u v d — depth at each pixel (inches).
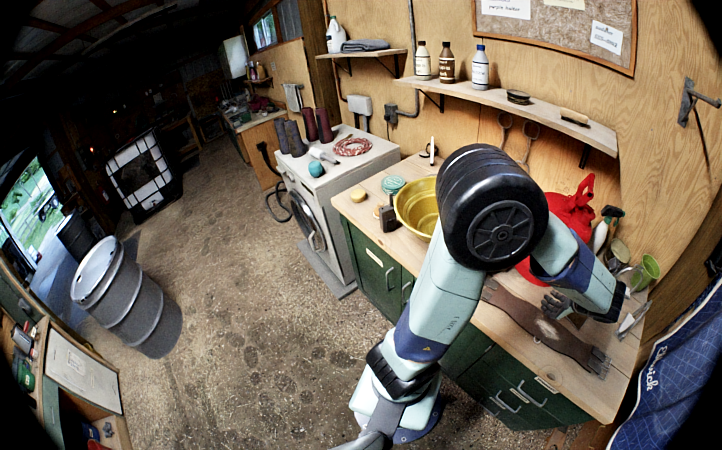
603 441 11.05
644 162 15.24
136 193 99.42
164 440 26.84
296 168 50.18
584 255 8.19
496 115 33.86
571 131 18.21
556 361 16.19
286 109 98.83
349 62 56.98
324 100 69.06
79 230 72.77
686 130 7.44
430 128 47.73
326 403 42.12
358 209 39.50
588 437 15.92
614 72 14.41
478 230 7.00
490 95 26.97
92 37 41.96
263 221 94.24
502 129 33.29
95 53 62.59
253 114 104.51
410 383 13.55
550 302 19.36
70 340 24.00
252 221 95.16
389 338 14.23
